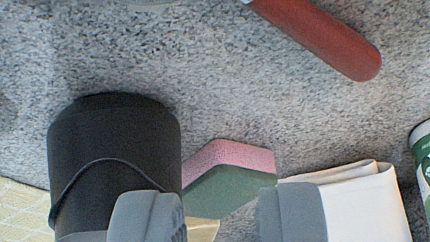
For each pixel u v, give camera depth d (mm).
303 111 460
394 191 509
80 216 371
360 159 554
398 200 513
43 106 414
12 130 439
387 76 421
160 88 411
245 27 355
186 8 333
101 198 372
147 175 382
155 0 278
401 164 574
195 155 506
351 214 532
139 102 403
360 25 361
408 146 536
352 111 467
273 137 497
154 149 393
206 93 423
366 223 529
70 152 387
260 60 390
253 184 506
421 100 457
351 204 527
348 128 493
